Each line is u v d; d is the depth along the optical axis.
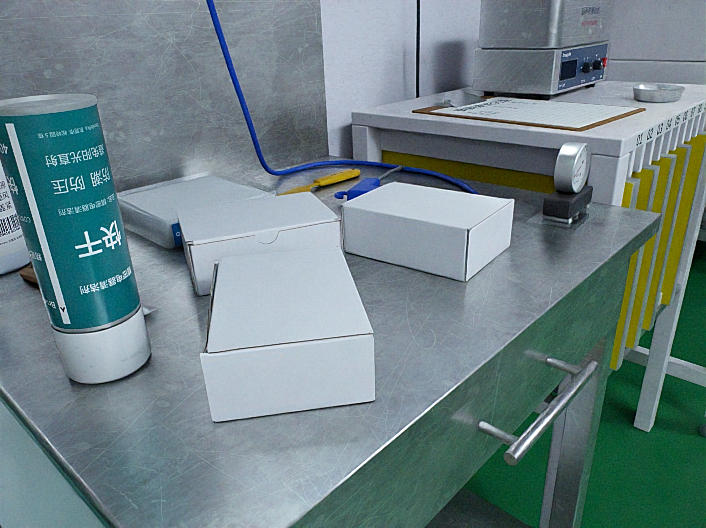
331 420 0.365
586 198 0.690
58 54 0.686
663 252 1.053
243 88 0.894
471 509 1.057
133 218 0.711
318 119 1.030
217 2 0.823
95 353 0.399
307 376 0.363
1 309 0.531
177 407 0.384
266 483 0.318
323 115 1.037
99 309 0.389
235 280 0.437
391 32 1.140
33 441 0.381
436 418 0.384
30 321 0.506
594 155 0.763
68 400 0.396
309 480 0.319
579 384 0.514
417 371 0.411
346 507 0.327
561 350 0.583
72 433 0.364
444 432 0.426
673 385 1.662
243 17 0.861
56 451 0.349
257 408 0.368
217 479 0.322
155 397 0.395
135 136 0.784
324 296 0.405
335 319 0.374
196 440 0.353
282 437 0.352
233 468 0.329
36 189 0.348
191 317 0.501
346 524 0.355
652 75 1.293
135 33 0.748
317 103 1.018
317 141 1.043
